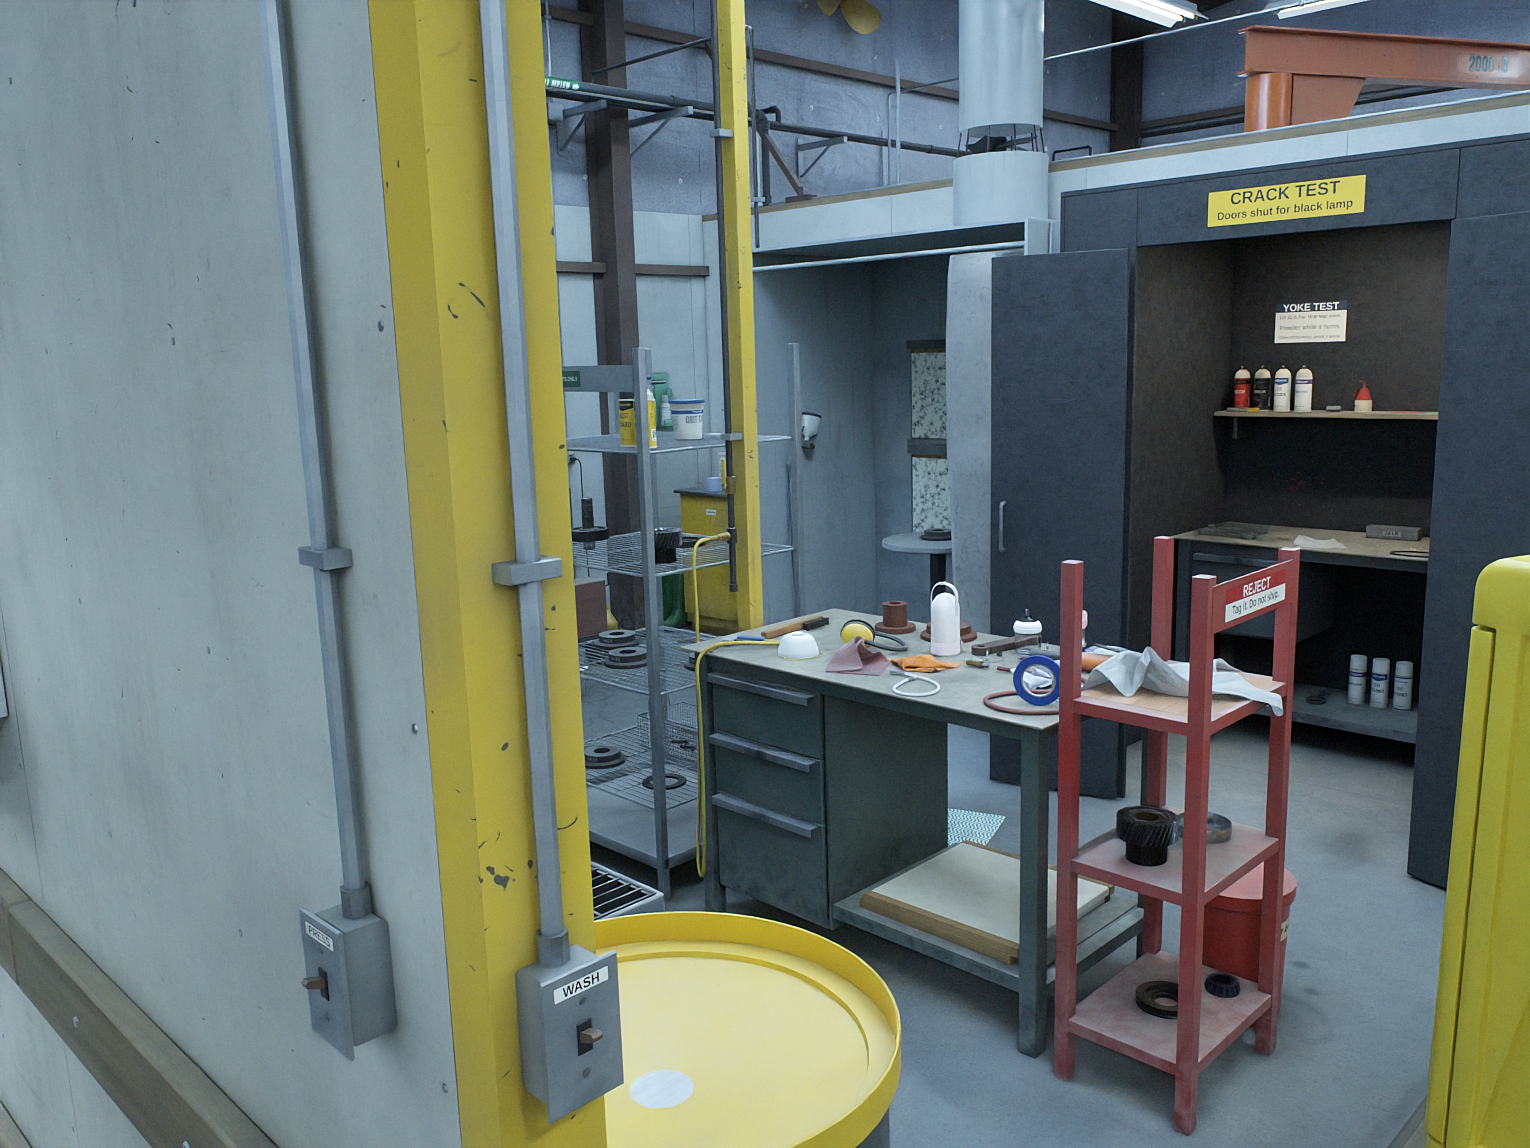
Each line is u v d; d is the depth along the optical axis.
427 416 0.863
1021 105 5.772
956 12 9.535
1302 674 5.568
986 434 5.079
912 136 9.305
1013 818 4.529
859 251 6.077
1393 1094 2.821
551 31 6.969
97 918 1.673
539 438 0.902
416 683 0.932
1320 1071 2.917
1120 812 2.805
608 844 4.106
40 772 1.775
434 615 0.898
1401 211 3.708
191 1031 1.453
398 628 0.940
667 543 3.939
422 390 0.863
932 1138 2.715
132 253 1.216
